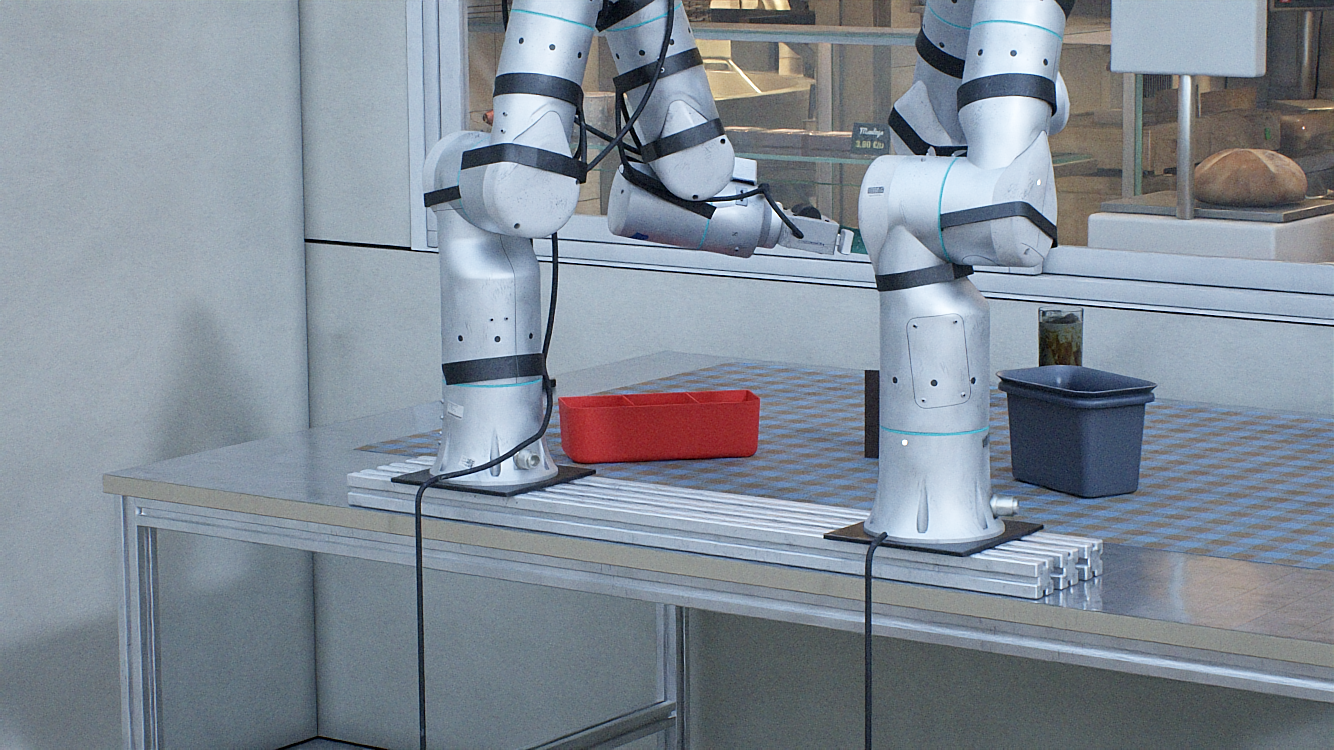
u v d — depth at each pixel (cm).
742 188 432.3
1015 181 362.5
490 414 406.6
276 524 425.8
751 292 542.4
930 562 369.4
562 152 398.8
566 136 401.0
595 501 398.8
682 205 428.3
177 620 580.5
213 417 583.7
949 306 368.0
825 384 509.8
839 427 471.5
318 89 592.7
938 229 365.9
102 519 563.8
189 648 583.6
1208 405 487.8
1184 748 505.5
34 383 548.5
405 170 583.0
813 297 535.3
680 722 549.7
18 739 552.2
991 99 366.6
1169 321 497.7
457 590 588.4
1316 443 455.3
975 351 369.9
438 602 591.4
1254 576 372.9
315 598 609.1
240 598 593.1
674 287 551.5
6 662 548.6
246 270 587.4
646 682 565.8
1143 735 509.5
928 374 368.8
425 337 585.2
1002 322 514.9
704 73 416.9
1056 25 369.9
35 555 551.9
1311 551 385.5
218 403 584.4
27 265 545.1
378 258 589.4
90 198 555.3
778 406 489.9
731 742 556.7
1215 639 348.7
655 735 566.1
